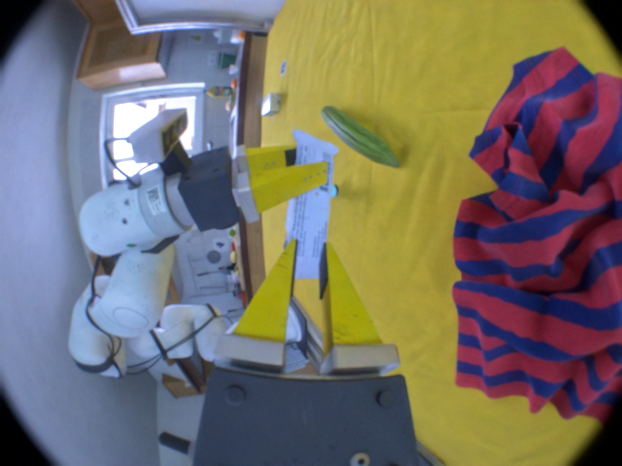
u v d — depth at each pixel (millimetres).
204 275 1759
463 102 134
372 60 219
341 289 103
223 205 164
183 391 1644
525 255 88
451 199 170
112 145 1087
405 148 212
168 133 110
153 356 341
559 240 63
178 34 926
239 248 1291
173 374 1455
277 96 545
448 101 148
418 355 213
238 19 522
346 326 85
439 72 144
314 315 508
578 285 54
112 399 742
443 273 185
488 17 68
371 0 175
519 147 85
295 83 451
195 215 160
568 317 51
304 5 341
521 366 89
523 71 69
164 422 1231
